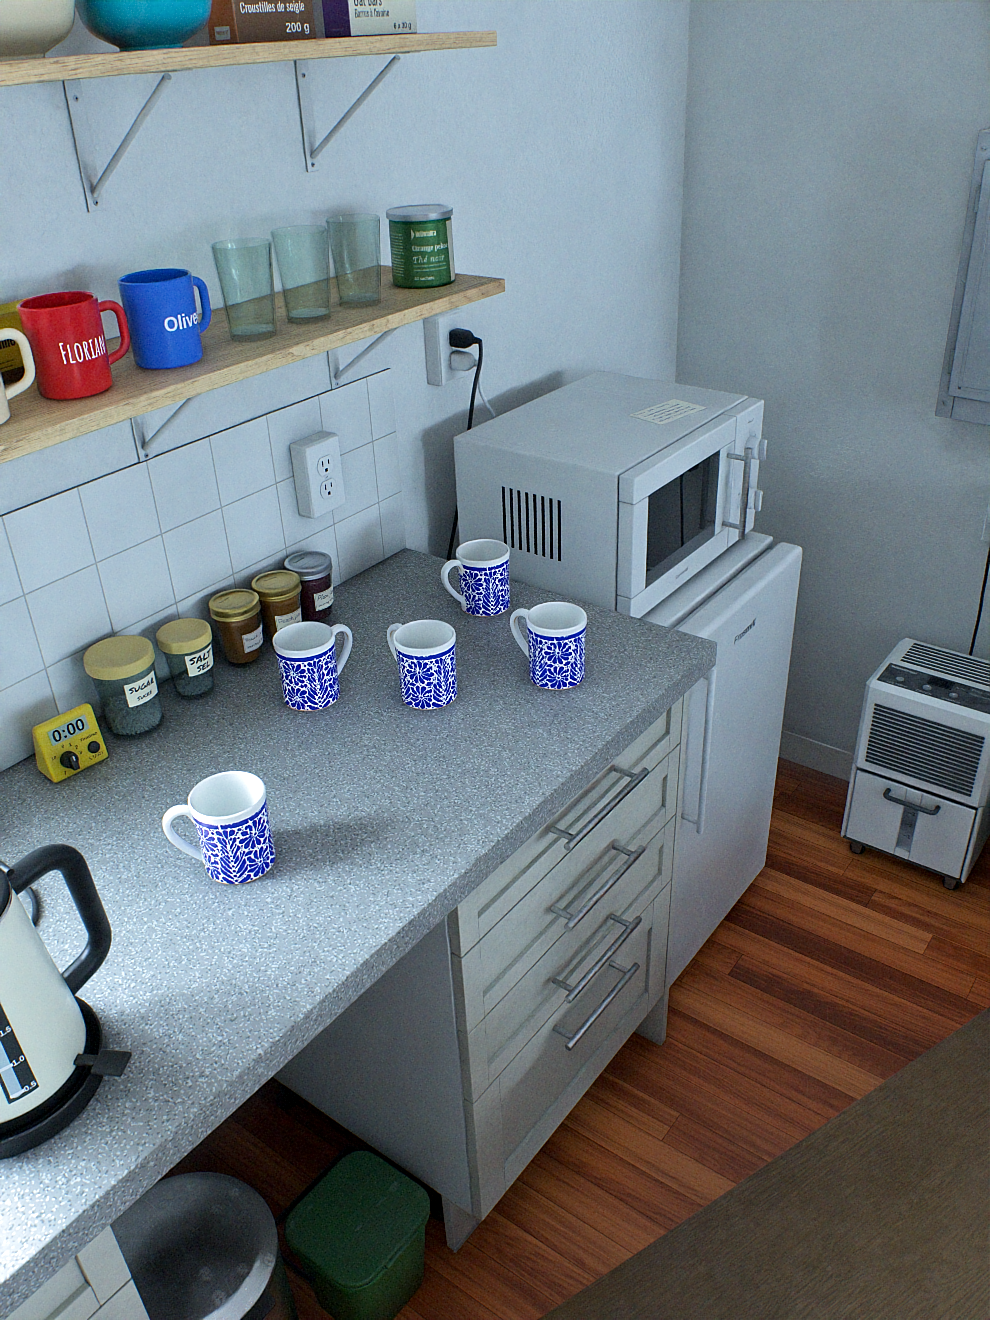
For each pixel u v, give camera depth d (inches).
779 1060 80.49
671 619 71.17
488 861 48.72
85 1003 40.28
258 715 58.45
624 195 85.86
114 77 49.05
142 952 43.68
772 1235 51.07
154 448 57.04
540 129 75.04
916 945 89.75
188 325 47.01
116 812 51.62
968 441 87.51
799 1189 53.07
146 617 59.45
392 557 74.85
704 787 72.91
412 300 57.07
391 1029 60.16
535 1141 67.29
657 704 58.87
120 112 49.83
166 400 45.12
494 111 70.68
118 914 45.62
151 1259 53.24
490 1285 66.68
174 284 45.77
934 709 86.76
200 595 62.14
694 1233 51.36
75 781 53.87
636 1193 71.72
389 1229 61.96
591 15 75.86
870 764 92.78
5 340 45.88
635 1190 71.91
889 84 79.32
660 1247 50.83
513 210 75.26
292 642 59.48
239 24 47.16
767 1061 80.47
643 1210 70.64
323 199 61.30
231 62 42.75
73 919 45.43
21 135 46.42
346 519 70.24
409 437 73.39
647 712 58.10
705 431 71.06
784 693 86.49
